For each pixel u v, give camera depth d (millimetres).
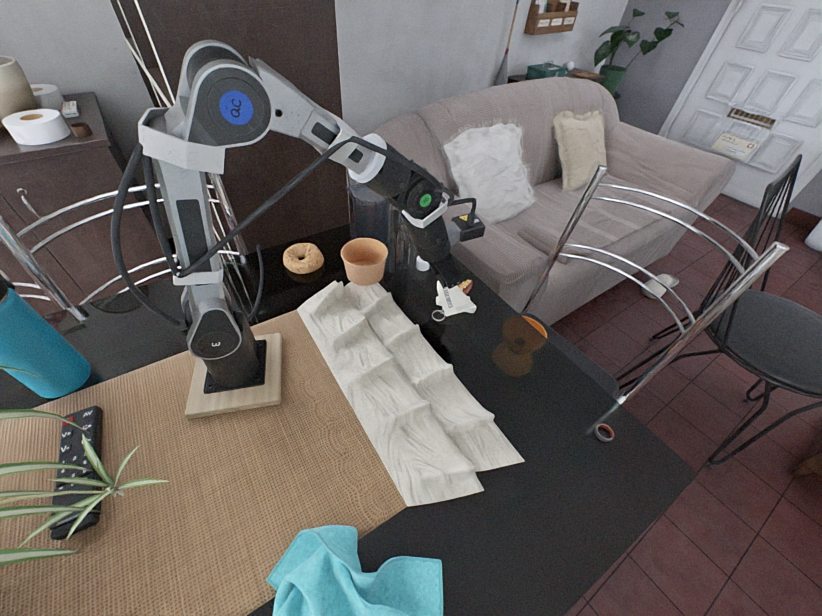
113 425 518
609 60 2925
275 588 396
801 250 2199
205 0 640
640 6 2631
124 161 1433
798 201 2345
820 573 1055
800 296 1904
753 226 948
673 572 1043
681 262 2069
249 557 417
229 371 519
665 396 1450
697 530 1121
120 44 1340
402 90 2101
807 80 2126
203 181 343
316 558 388
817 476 1251
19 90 1042
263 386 555
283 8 710
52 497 452
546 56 2566
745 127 2421
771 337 1064
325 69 823
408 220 523
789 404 1446
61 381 531
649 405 1418
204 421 528
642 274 1980
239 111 299
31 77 1268
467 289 739
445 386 584
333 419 538
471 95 1419
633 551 1075
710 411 1411
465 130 1376
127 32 1228
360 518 449
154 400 548
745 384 1505
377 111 2095
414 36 1942
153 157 305
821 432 1246
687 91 2585
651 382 1493
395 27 1858
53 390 532
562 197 1636
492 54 2297
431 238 539
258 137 321
